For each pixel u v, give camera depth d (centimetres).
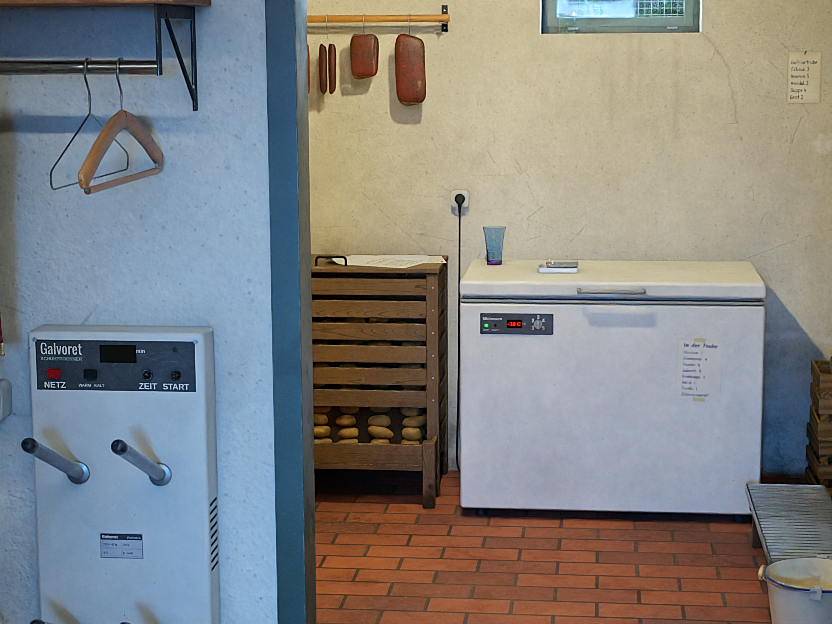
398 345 627.6
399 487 644.4
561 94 641.4
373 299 657.8
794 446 653.2
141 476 283.4
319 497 631.1
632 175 643.4
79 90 282.0
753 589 523.6
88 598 287.9
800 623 448.6
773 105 633.6
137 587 286.6
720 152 638.5
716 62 633.4
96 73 257.0
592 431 592.0
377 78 648.0
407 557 557.5
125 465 283.4
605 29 650.6
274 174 279.7
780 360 648.5
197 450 281.6
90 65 256.5
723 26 631.0
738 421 585.9
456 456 661.0
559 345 588.5
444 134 648.6
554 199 648.0
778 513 536.0
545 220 649.7
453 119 647.4
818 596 443.3
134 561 285.9
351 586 528.4
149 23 278.9
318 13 646.5
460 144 648.6
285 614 291.7
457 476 660.0
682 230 644.6
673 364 585.2
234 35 277.7
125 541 285.5
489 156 648.1
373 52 631.5
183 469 282.4
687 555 558.1
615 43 636.3
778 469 655.3
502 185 649.3
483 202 651.2
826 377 610.2
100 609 287.9
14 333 290.0
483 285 587.6
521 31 639.3
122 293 286.8
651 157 641.5
